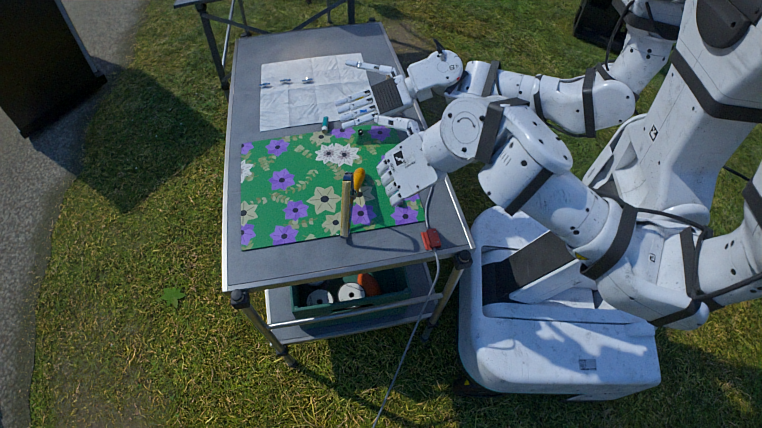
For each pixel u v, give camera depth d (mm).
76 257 1333
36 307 1198
